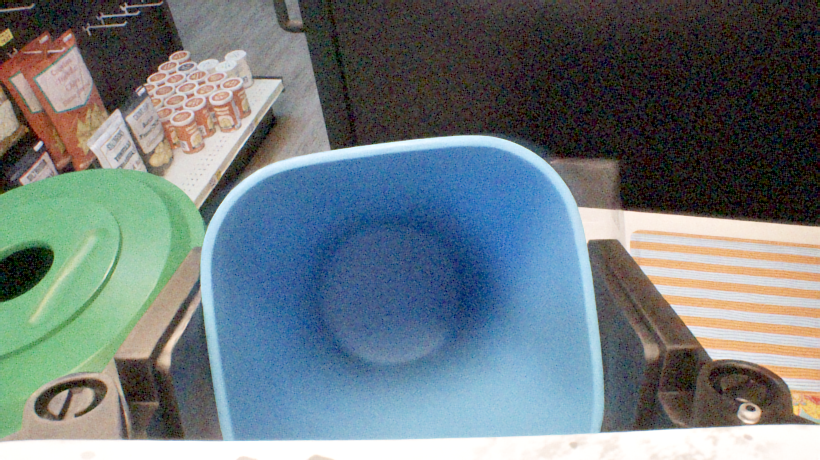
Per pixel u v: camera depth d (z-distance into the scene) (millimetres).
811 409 379
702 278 542
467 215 152
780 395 74
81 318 807
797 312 502
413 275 196
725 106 779
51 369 747
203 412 97
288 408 129
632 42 753
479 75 839
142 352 82
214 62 2211
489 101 863
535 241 120
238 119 2077
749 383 79
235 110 2051
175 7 3572
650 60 763
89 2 1872
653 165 870
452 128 910
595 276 107
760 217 884
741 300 519
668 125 820
